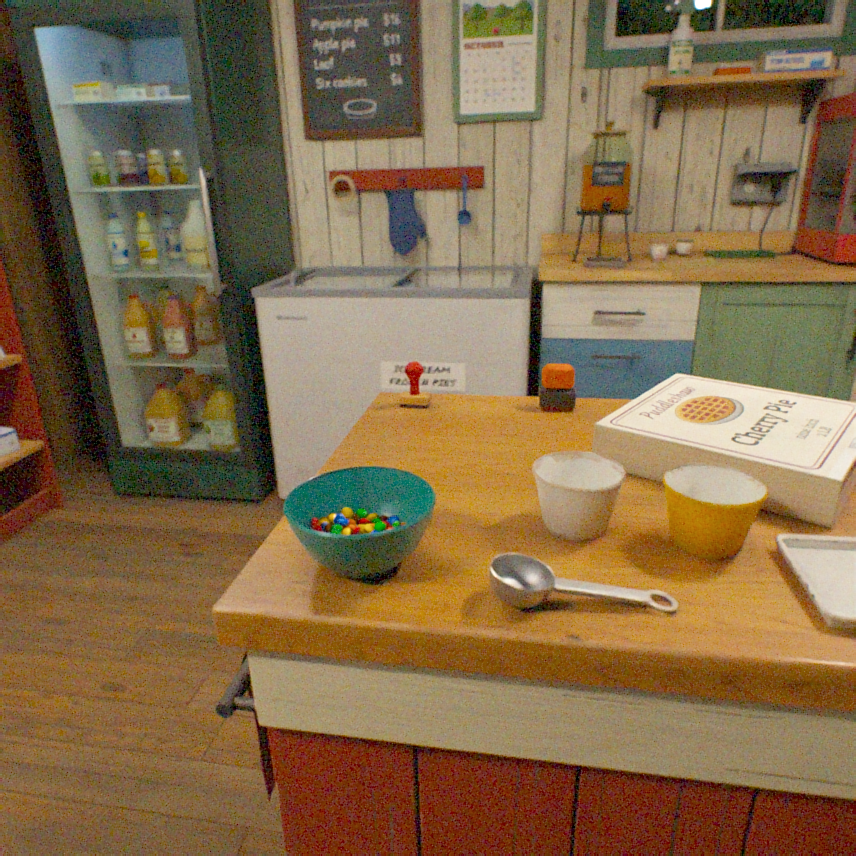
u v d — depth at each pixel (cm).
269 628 51.7
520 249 268.6
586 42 237.8
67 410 306.0
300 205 277.7
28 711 161.8
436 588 53.7
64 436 304.7
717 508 53.7
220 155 217.8
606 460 62.8
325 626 50.7
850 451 64.8
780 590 52.3
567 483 64.7
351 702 54.4
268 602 52.6
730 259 236.7
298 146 269.1
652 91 240.2
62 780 142.8
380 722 54.6
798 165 242.1
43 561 225.9
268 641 52.2
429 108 255.3
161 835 130.2
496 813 57.8
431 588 53.8
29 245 279.6
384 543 50.8
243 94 231.6
